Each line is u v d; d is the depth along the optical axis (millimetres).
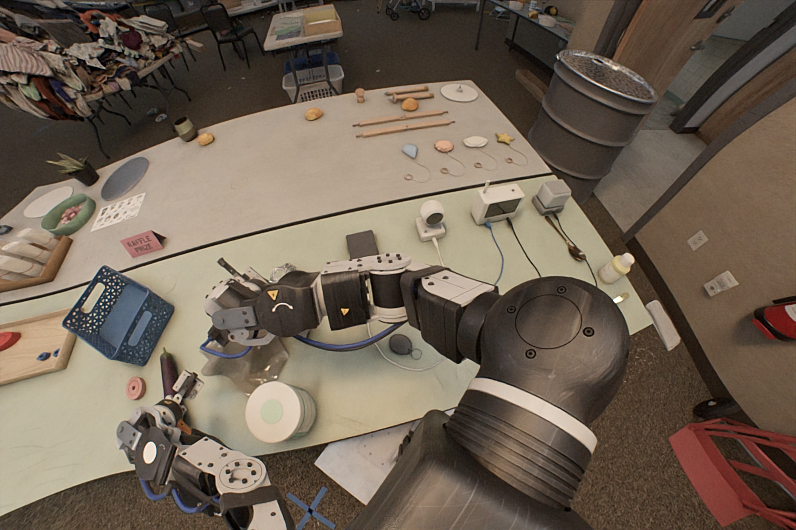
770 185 820
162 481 234
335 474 699
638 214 1825
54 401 516
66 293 675
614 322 150
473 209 799
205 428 522
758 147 826
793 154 766
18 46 1400
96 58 1528
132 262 739
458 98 1166
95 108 3021
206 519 913
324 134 1034
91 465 454
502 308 196
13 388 531
